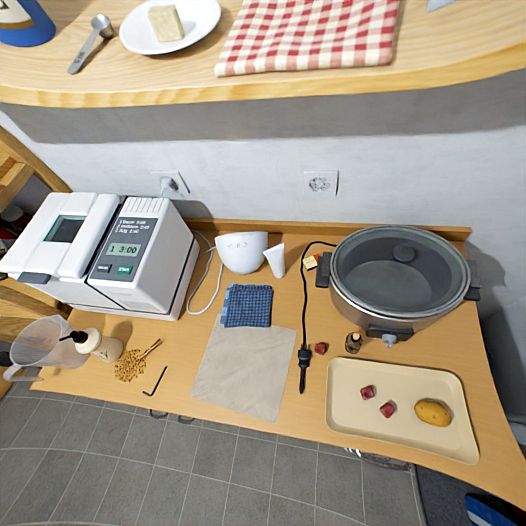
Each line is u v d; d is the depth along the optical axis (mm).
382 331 717
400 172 733
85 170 924
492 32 315
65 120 767
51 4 525
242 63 356
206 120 695
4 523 1568
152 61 420
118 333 924
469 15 335
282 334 838
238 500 1405
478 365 727
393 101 586
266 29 395
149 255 735
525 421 1017
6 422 1775
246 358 822
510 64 312
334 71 339
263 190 867
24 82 430
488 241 902
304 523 1334
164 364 852
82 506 1516
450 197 776
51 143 848
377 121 628
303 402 747
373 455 1116
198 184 893
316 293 883
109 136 787
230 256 862
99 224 758
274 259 831
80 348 776
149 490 1484
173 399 801
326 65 337
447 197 777
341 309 779
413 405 704
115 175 922
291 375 783
